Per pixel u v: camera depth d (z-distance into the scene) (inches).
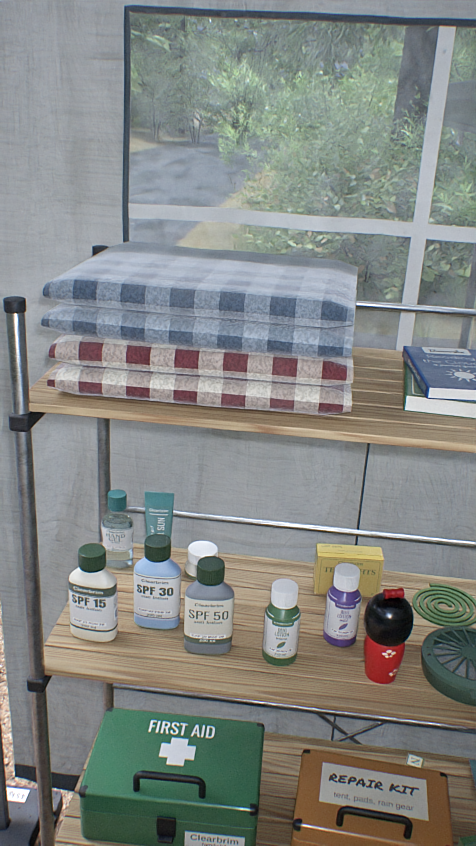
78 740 71.35
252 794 51.37
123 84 50.66
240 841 51.32
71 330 37.85
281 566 55.12
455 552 60.90
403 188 279.21
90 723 70.42
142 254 43.42
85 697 69.59
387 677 44.24
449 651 47.10
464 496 59.00
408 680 44.89
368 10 47.13
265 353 37.58
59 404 38.05
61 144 52.90
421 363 42.08
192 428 59.51
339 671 45.30
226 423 37.21
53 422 59.70
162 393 38.29
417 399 39.31
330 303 35.68
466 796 57.44
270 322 36.61
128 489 61.17
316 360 37.25
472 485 58.74
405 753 60.94
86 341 38.12
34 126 52.24
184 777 50.45
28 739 72.72
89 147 52.40
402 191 255.51
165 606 47.18
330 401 37.66
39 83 51.36
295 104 403.79
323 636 48.18
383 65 371.19
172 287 36.75
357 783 53.60
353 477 59.25
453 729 59.72
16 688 70.33
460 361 42.76
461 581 54.53
